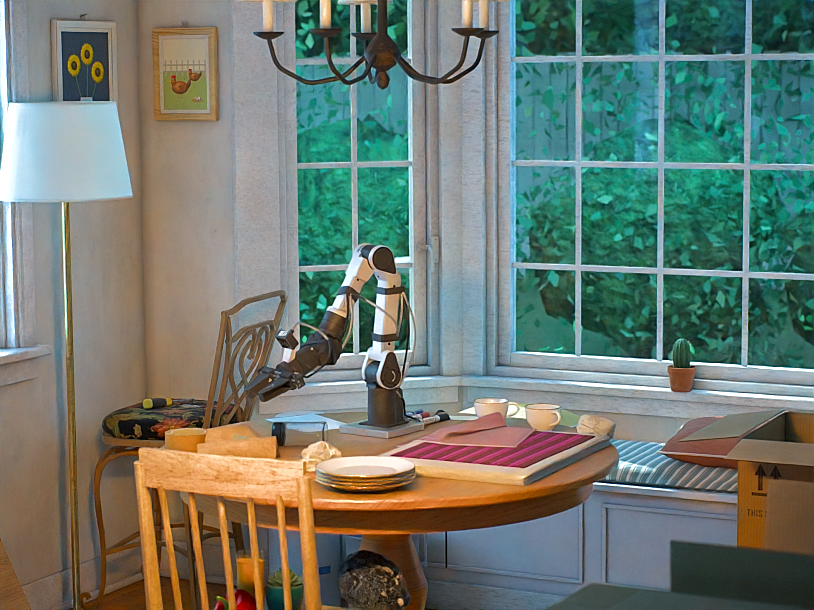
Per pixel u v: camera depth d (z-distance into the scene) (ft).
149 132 20.742
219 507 12.853
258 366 19.727
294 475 12.596
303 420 16.288
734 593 9.448
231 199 20.378
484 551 19.523
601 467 14.278
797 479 15.115
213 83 20.244
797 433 16.442
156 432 19.160
